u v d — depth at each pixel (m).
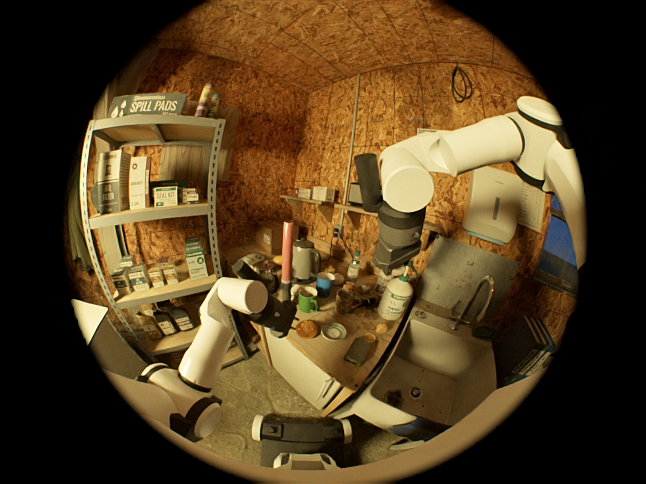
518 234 0.363
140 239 0.541
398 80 0.641
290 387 0.740
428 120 0.617
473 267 0.568
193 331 0.603
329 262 1.109
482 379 0.200
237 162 1.003
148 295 0.353
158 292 0.404
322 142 1.186
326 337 0.450
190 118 0.347
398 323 0.548
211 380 0.120
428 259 0.759
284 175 1.376
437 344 0.506
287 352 0.584
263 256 0.986
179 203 0.540
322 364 0.358
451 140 0.126
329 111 1.083
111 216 0.187
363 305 0.663
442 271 0.701
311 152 1.286
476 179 0.444
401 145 0.197
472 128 0.106
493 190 0.391
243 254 1.020
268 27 0.300
